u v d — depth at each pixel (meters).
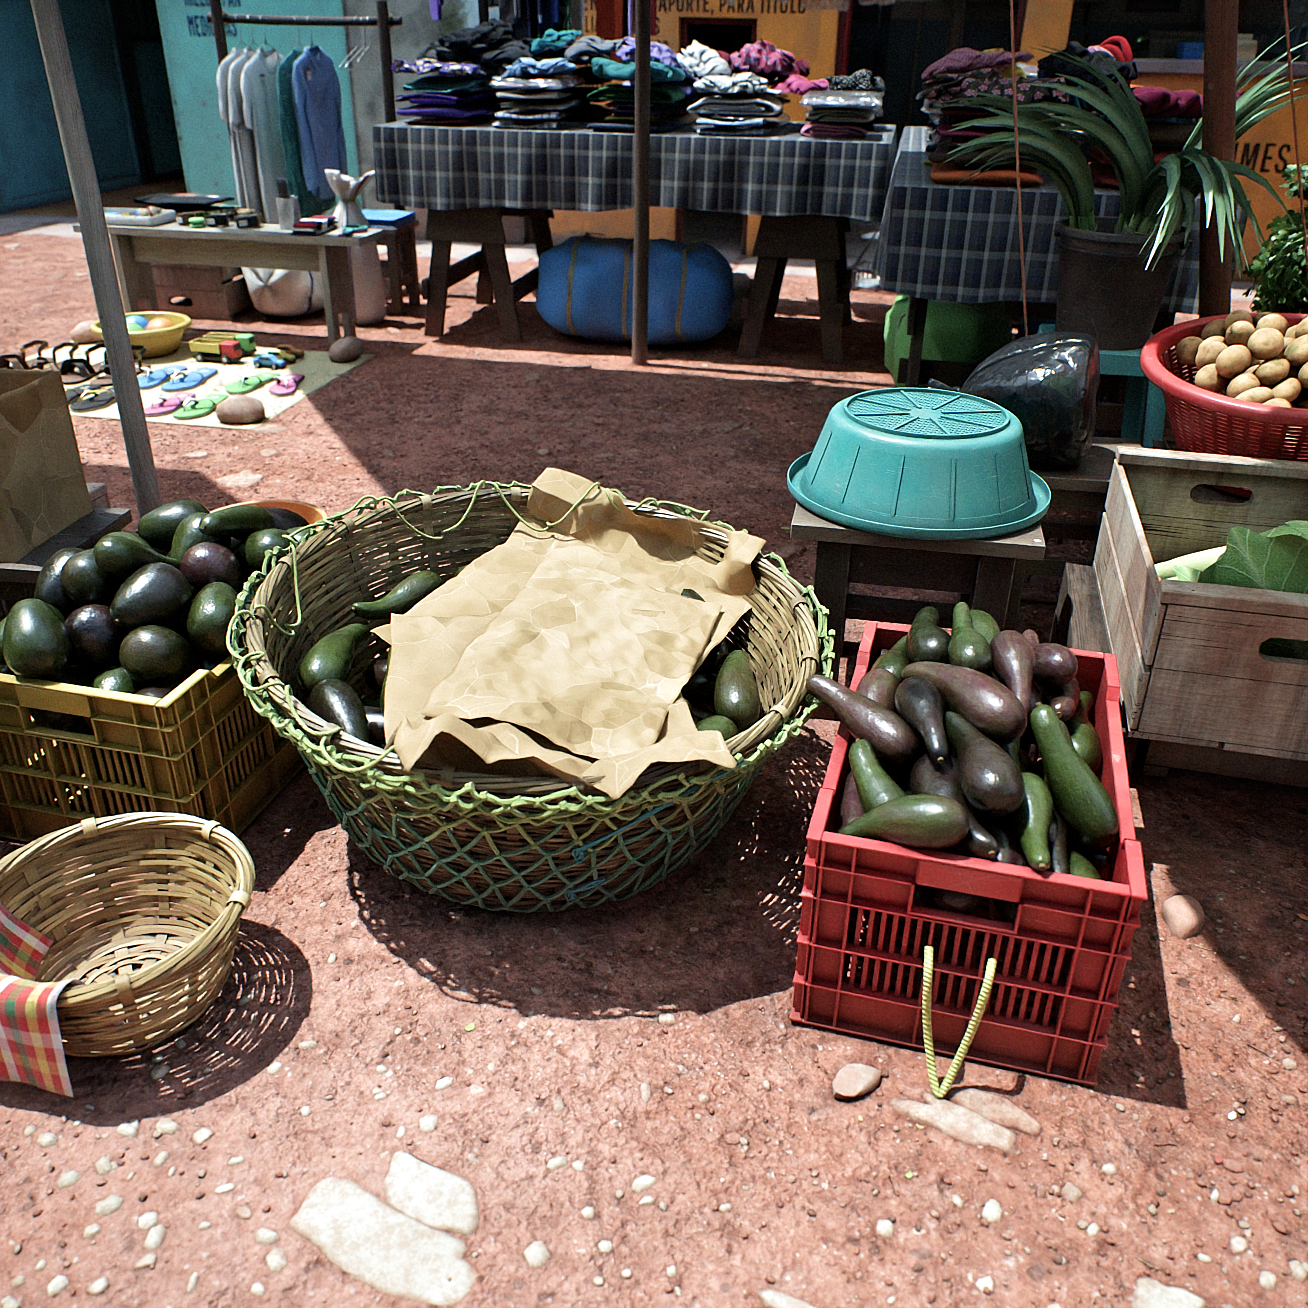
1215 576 1.613
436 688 1.581
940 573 1.929
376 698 1.774
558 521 1.981
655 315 4.264
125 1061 1.385
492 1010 1.466
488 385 3.941
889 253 2.906
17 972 1.426
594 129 4.061
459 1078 1.372
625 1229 1.205
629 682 1.670
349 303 4.369
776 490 3.105
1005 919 1.421
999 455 1.849
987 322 3.542
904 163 3.293
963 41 8.612
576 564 1.912
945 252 2.865
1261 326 2.188
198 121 6.377
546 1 4.719
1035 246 2.831
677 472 3.218
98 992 1.260
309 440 3.409
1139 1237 1.207
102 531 1.934
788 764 1.963
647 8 3.656
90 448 3.319
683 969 1.536
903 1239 1.201
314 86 4.894
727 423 3.586
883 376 4.108
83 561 1.675
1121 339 2.577
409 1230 1.193
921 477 1.830
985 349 3.521
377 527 1.895
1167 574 2.037
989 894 1.282
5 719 1.643
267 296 4.611
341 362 4.153
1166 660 1.600
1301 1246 1.201
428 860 1.536
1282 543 1.567
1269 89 2.466
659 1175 1.263
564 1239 1.194
